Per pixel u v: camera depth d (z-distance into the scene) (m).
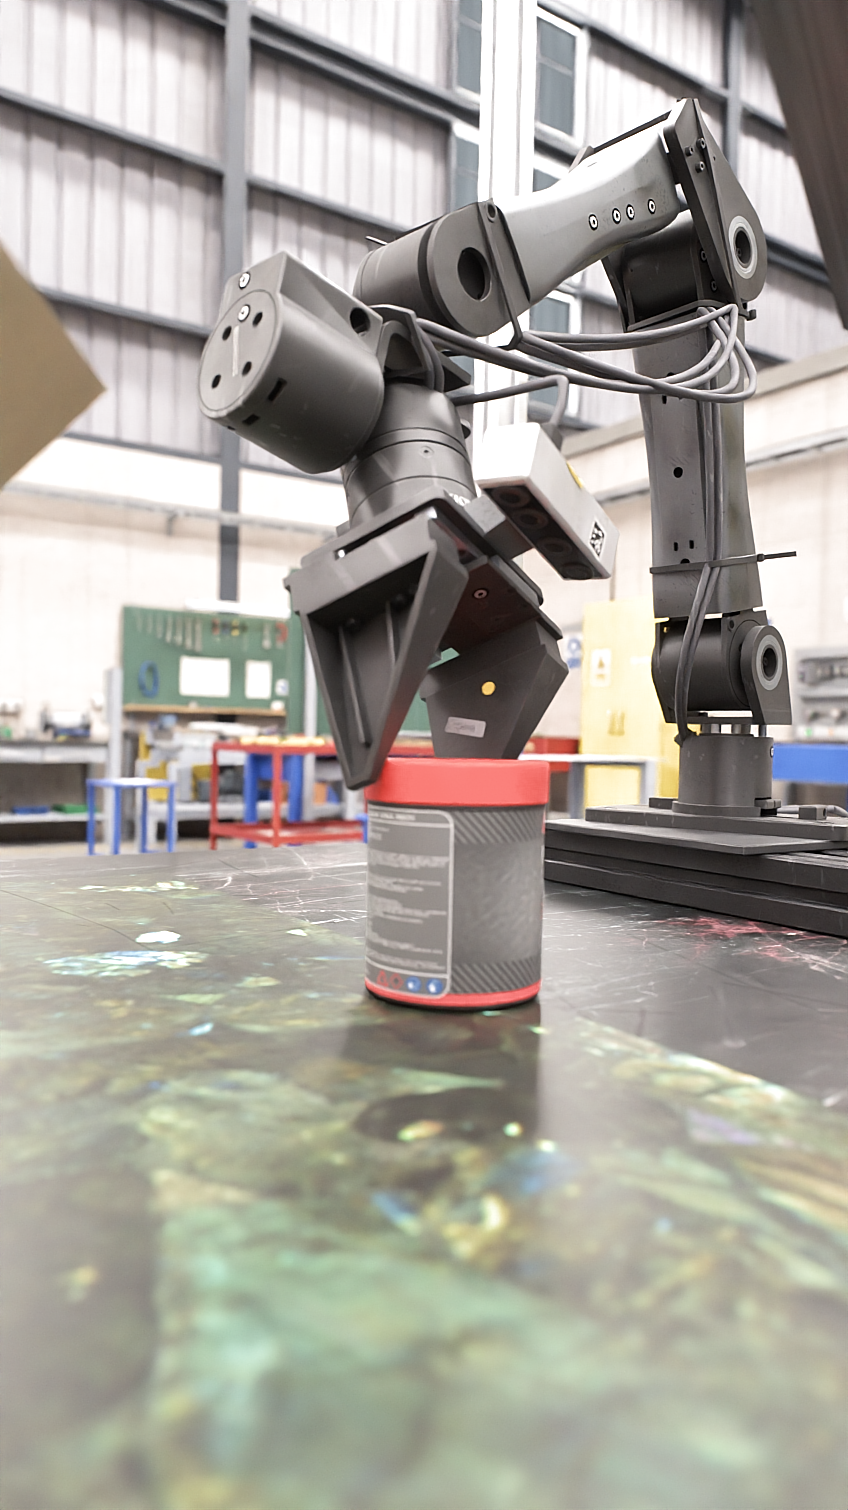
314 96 9.547
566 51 11.195
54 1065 0.322
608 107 11.548
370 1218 0.224
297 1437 0.154
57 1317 0.184
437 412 0.480
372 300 0.508
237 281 0.448
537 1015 0.392
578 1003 0.415
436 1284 0.198
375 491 0.461
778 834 0.671
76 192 8.399
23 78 8.153
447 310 0.485
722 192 0.631
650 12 11.859
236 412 0.426
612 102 11.578
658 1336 0.182
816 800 6.475
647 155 0.590
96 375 0.288
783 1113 0.293
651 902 0.680
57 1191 0.234
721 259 0.633
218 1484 0.144
